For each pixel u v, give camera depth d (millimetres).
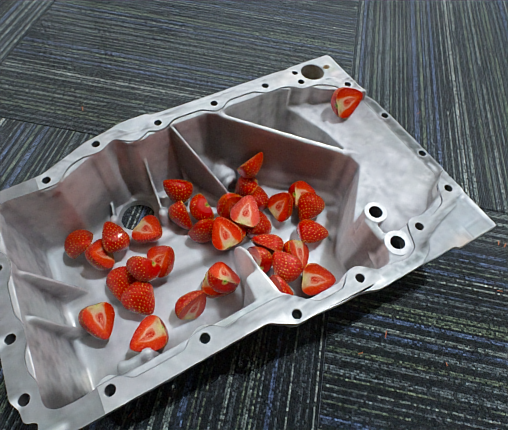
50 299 384
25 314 313
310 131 488
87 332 400
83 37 674
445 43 726
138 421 371
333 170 479
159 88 617
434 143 588
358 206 417
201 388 389
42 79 612
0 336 295
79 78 618
